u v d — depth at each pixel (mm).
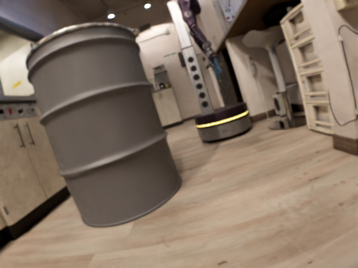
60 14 2931
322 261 311
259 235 473
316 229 404
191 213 707
